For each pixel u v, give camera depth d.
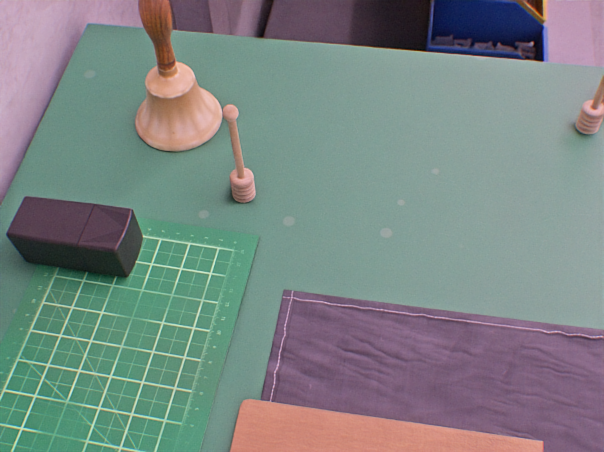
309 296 0.607
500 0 1.523
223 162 0.691
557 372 0.563
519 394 0.554
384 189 0.667
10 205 0.671
